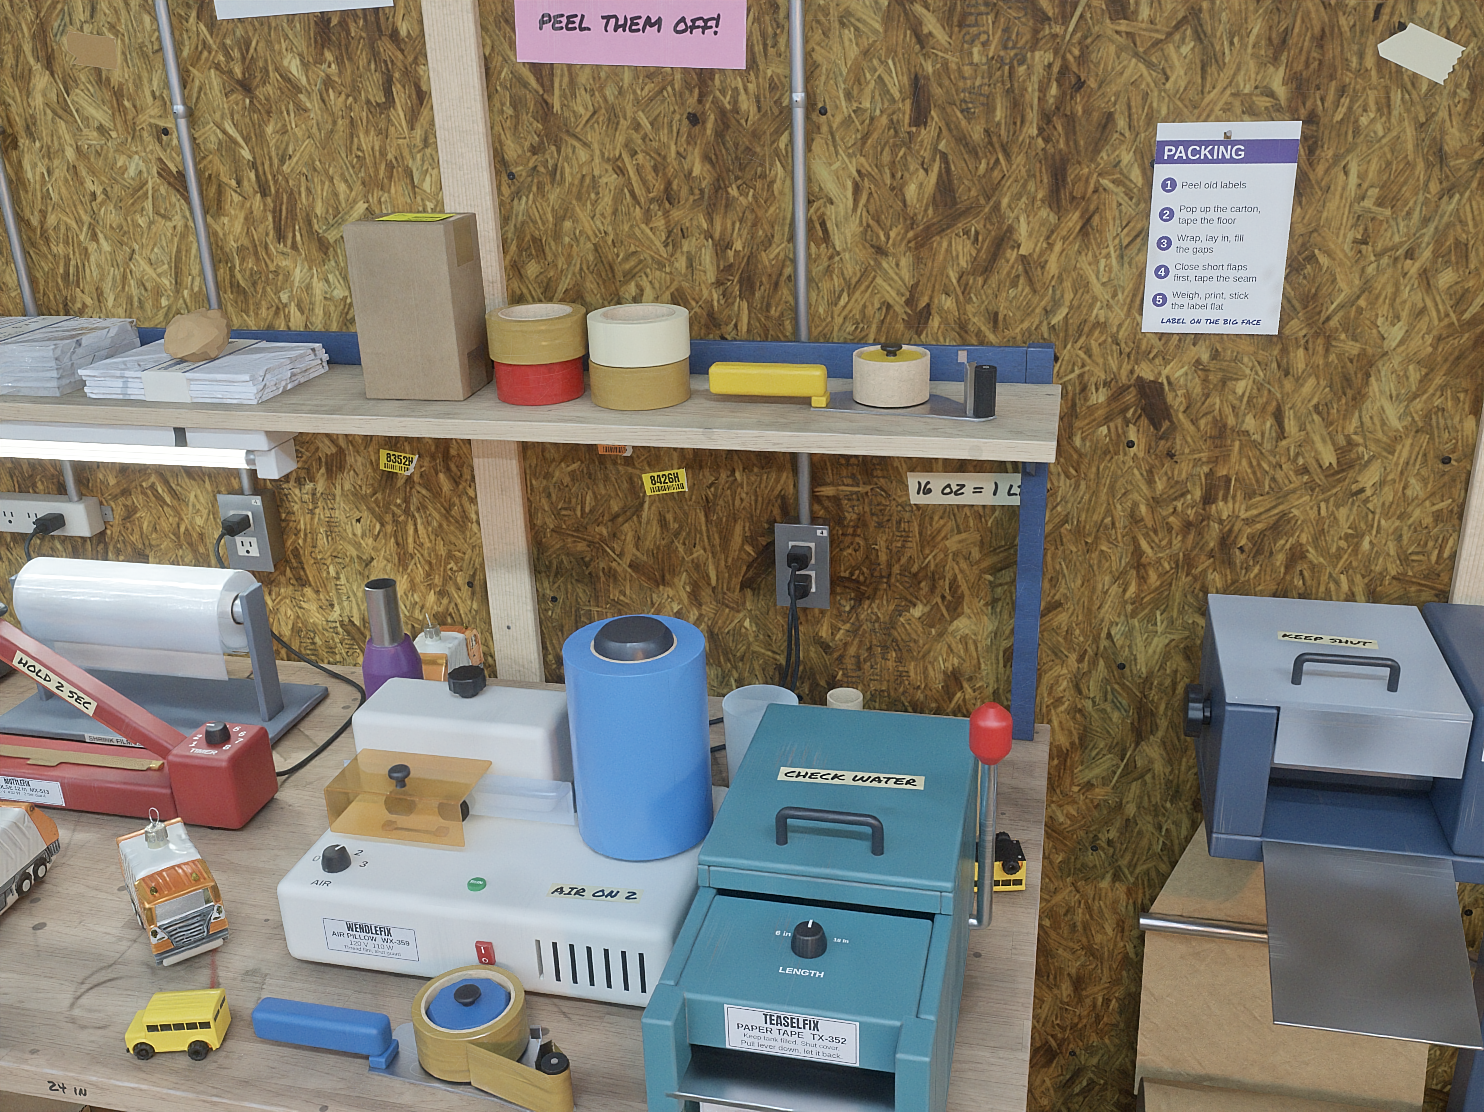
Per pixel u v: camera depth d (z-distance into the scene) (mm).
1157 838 1821
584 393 1564
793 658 1847
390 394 1563
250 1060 1230
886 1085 1005
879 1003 994
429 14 1614
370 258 1505
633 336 1456
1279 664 1422
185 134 1737
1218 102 1471
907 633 1793
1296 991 1295
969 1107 1150
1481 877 1372
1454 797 1373
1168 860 1830
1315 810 1457
